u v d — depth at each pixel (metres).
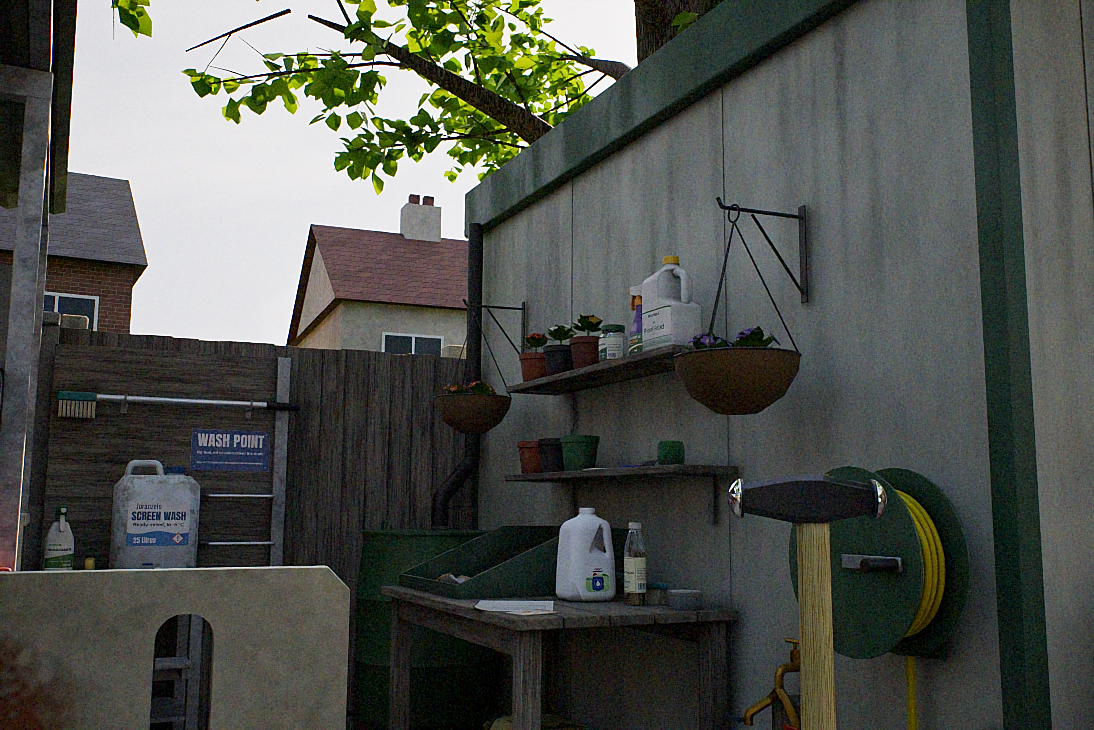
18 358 2.667
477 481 4.510
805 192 2.625
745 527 2.761
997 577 2.017
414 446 4.474
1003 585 2.003
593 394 3.592
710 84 2.989
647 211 3.338
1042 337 2.078
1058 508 2.039
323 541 4.253
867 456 2.364
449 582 3.094
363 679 3.808
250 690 0.165
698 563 2.948
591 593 2.898
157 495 3.528
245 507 4.053
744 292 2.833
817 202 2.580
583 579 2.894
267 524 4.081
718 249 2.952
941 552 2.026
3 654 0.151
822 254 2.550
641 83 3.324
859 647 2.069
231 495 3.954
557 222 3.948
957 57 2.198
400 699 3.350
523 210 4.252
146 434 3.927
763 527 2.691
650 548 3.188
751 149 2.846
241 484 4.057
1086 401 2.113
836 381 2.475
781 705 2.449
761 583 2.684
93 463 3.835
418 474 4.464
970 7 2.171
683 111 3.179
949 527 2.039
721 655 2.724
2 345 3.748
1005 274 2.050
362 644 3.830
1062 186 2.161
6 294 3.774
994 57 2.112
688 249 3.102
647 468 2.812
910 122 2.310
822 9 2.543
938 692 2.134
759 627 2.679
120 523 3.483
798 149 2.661
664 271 2.872
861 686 2.334
